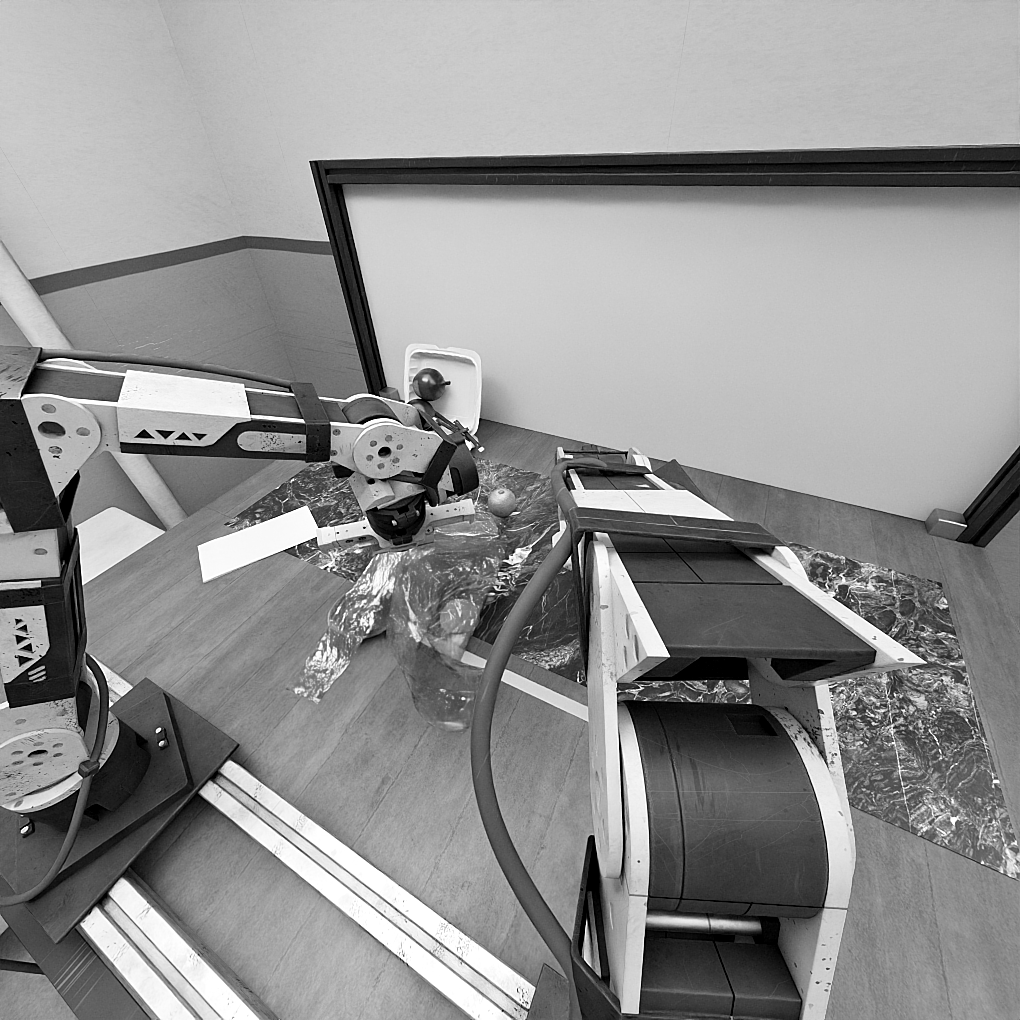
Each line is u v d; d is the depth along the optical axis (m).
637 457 0.354
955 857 0.451
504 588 0.736
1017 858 0.448
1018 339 0.628
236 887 0.452
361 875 0.424
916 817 0.477
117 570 0.799
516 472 0.986
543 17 0.715
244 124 1.077
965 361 0.668
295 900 0.443
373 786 0.518
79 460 0.286
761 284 0.728
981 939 0.406
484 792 0.150
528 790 0.510
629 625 0.119
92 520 1.077
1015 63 0.542
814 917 0.123
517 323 0.971
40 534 0.302
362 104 0.923
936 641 0.635
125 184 1.030
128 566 0.805
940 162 0.548
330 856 0.437
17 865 0.423
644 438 0.992
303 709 0.591
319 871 0.428
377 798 0.509
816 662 0.110
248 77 1.002
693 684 0.599
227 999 0.366
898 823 0.473
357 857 0.435
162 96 1.047
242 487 0.979
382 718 0.579
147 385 0.316
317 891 0.417
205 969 0.380
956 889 0.432
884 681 0.593
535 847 0.469
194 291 1.216
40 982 0.945
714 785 0.125
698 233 0.727
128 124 1.007
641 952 0.126
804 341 0.747
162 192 1.095
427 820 0.491
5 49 0.829
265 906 0.440
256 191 1.176
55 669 0.355
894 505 0.833
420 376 0.983
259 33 0.935
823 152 0.582
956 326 0.650
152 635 0.689
